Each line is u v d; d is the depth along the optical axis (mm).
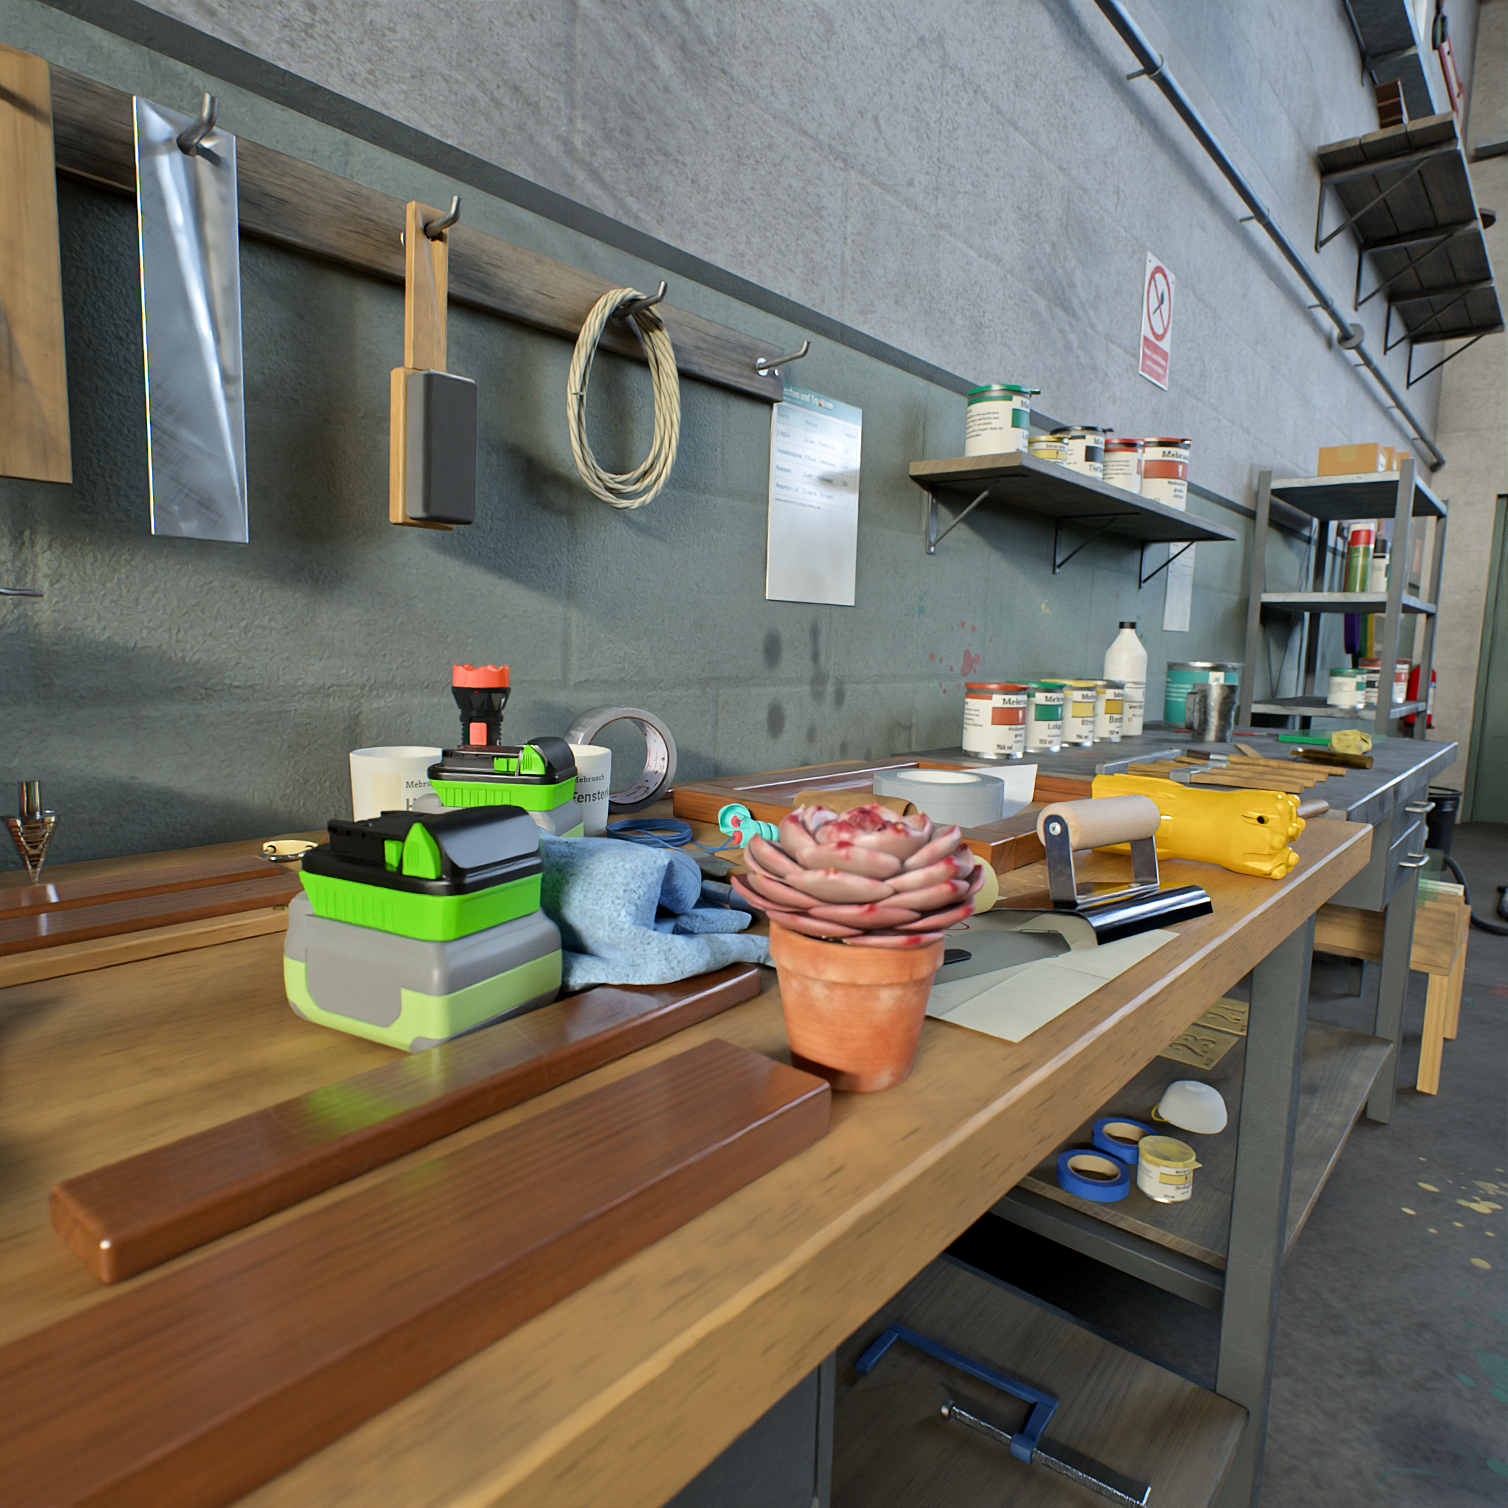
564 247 1048
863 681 1560
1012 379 1845
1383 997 2213
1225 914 688
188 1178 296
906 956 385
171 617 792
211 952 546
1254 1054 1089
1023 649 1990
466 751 726
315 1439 216
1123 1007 504
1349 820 1189
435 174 928
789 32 1285
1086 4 1931
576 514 1094
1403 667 3568
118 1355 216
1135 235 2228
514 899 438
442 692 986
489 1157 302
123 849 781
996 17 1677
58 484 726
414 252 868
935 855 390
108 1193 287
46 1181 320
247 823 853
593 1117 329
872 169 1450
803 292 1356
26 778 728
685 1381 257
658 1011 441
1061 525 2061
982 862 563
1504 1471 1280
